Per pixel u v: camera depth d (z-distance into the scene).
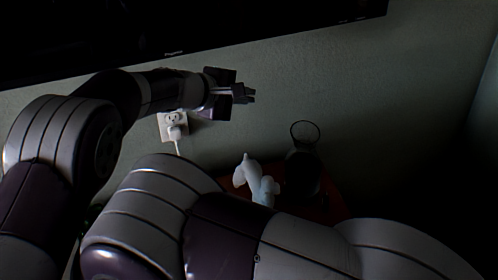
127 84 0.451
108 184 0.987
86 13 0.635
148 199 0.265
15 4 0.598
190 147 1.000
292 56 0.941
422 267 0.221
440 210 1.482
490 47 1.115
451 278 0.221
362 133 1.158
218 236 0.247
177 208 0.264
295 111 1.038
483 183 1.257
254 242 0.242
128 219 0.254
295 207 0.948
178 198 0.268
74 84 0.820
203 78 0.703
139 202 0.264
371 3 0.783
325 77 1.005
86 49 0.667
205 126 0.978
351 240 0.243
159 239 0.246
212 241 0.245
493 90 1.144
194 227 0.252
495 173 1.205
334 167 1.205
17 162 0.344
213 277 0.235
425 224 1.526
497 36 1.097
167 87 0.575
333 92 1.040
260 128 1.035
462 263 0.230
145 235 0.246
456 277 0.223
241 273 0.232
